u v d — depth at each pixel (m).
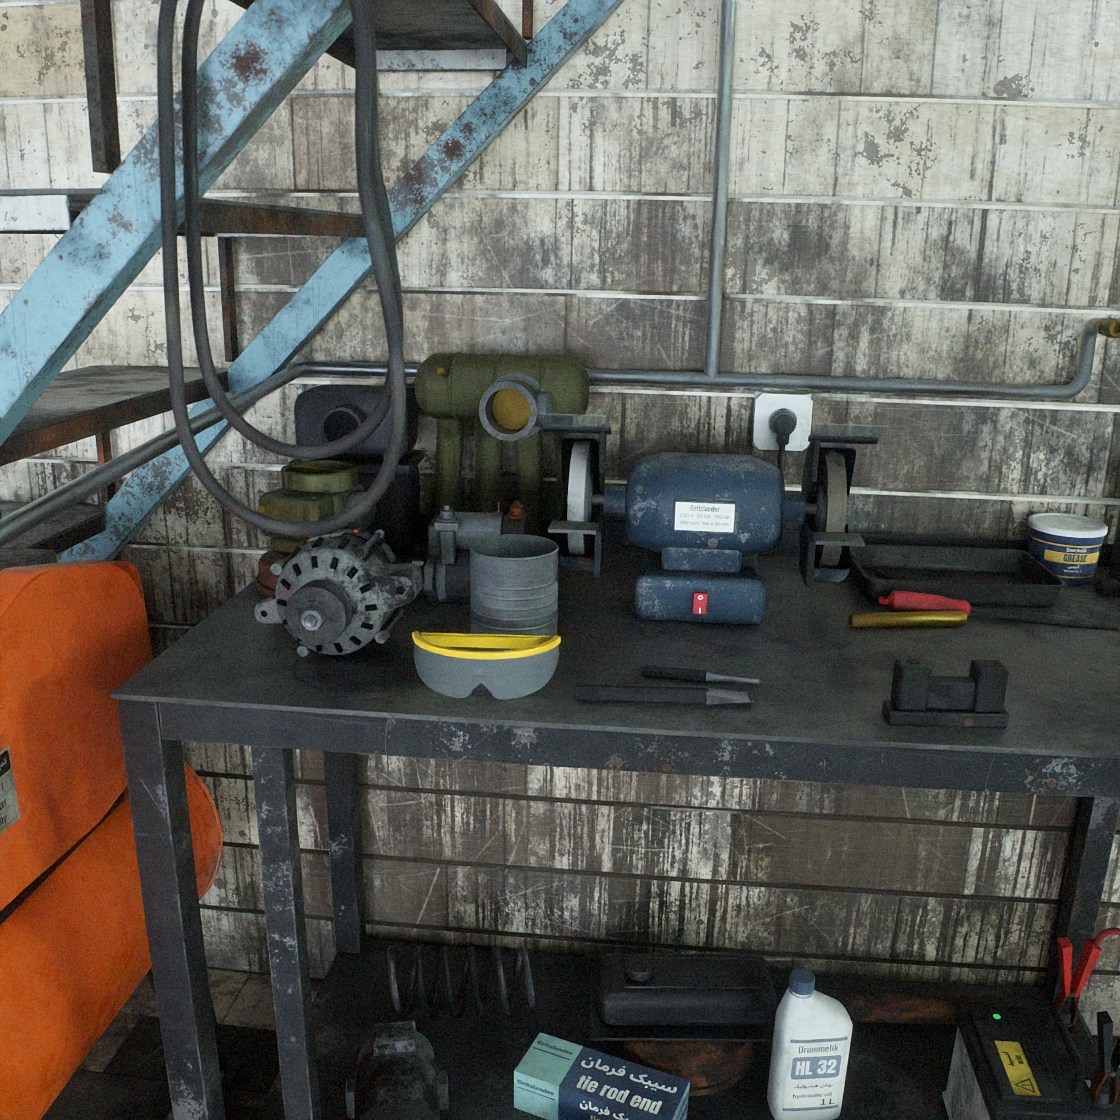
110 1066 1.738
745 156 1.489
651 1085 1.477
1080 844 1.674
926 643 1.242
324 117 1.532
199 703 1.052
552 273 1.563
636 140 1.498
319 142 1.543
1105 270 1.481
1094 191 1.453
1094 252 1.476
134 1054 1.768
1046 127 1.436
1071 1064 1.375
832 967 1.853
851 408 1.575
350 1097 1.478
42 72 1.552
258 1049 1.793
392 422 0.770
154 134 0.786
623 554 1.582
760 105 1.468
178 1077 1.203
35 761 1.178
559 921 1.882
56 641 1.213
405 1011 1.690
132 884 1.443
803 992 1.441
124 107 1.555
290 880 1.111
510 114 1.450
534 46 1.421
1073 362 1.522
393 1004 1.659
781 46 1.443
